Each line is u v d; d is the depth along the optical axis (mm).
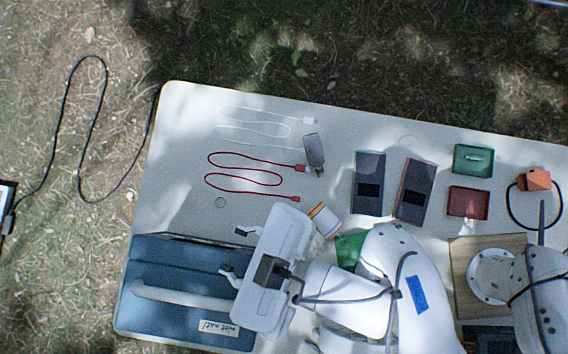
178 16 1655
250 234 860
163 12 1656
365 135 887
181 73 1627
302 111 892
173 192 868
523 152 887
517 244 852
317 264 557
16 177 1571
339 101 1620
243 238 859
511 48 1654
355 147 884
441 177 878
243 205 867
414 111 1615
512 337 773
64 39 1639
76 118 1601
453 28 1661
